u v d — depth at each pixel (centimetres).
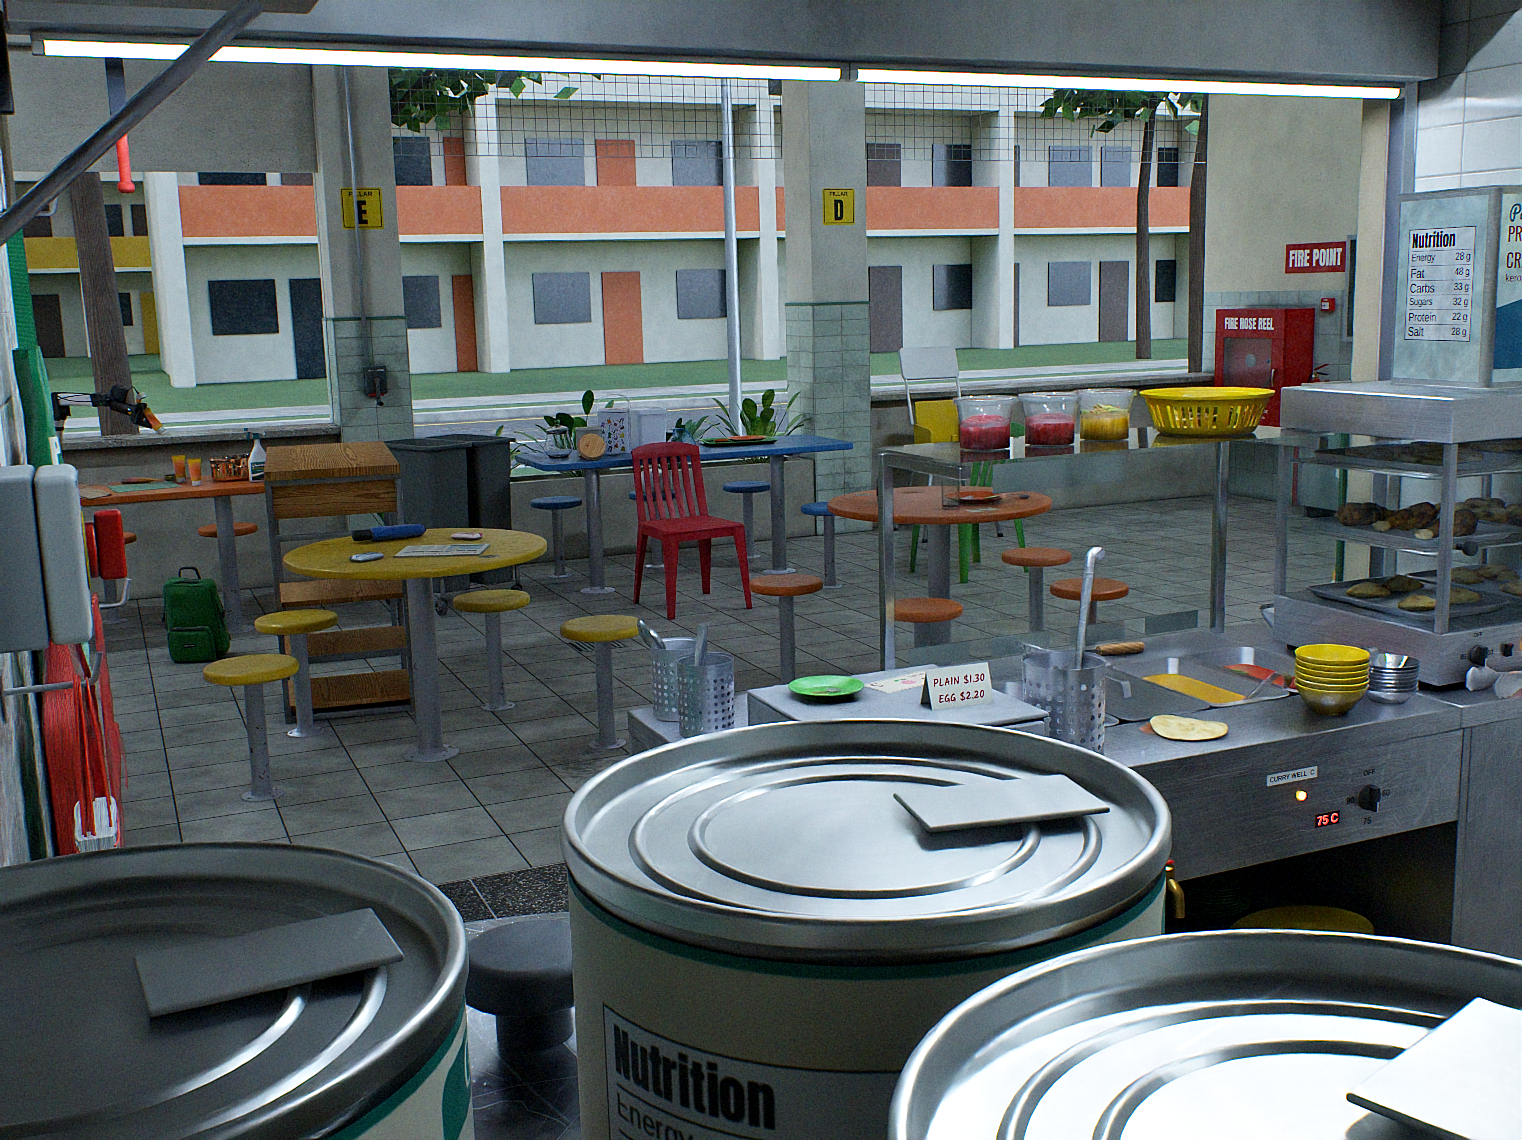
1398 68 306.3
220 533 750.9
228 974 14.9
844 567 888.5
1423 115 319.2
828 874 17.6
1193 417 272.6
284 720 595.4
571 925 18.3
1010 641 288.1
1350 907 279.6
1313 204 1041.0
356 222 853.5
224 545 751.7
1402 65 306.6
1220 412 270.9
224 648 703.0
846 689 230.7
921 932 15.3
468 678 653.3
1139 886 16.6
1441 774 251.5
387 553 522.9
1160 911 17.5
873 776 20.9
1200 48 286.4
